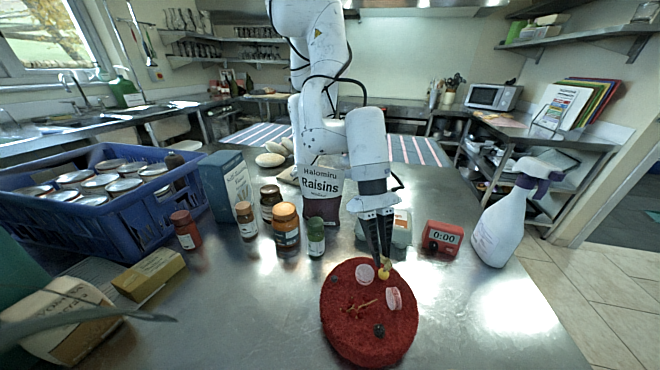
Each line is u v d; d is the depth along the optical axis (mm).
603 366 1071
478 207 721
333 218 590
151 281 418
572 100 1558
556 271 1561
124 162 682
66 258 493
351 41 2733
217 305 408
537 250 1737
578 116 1525
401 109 2453
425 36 2545
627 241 1864
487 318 402
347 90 3039
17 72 1535
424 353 350
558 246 1782
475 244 545
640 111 1322
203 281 451
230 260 500
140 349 344
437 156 1117
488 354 352
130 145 678
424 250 545
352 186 819
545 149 2005
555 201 1824
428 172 947
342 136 409
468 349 357
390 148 1203
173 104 2234
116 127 1513
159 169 636
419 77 2767
